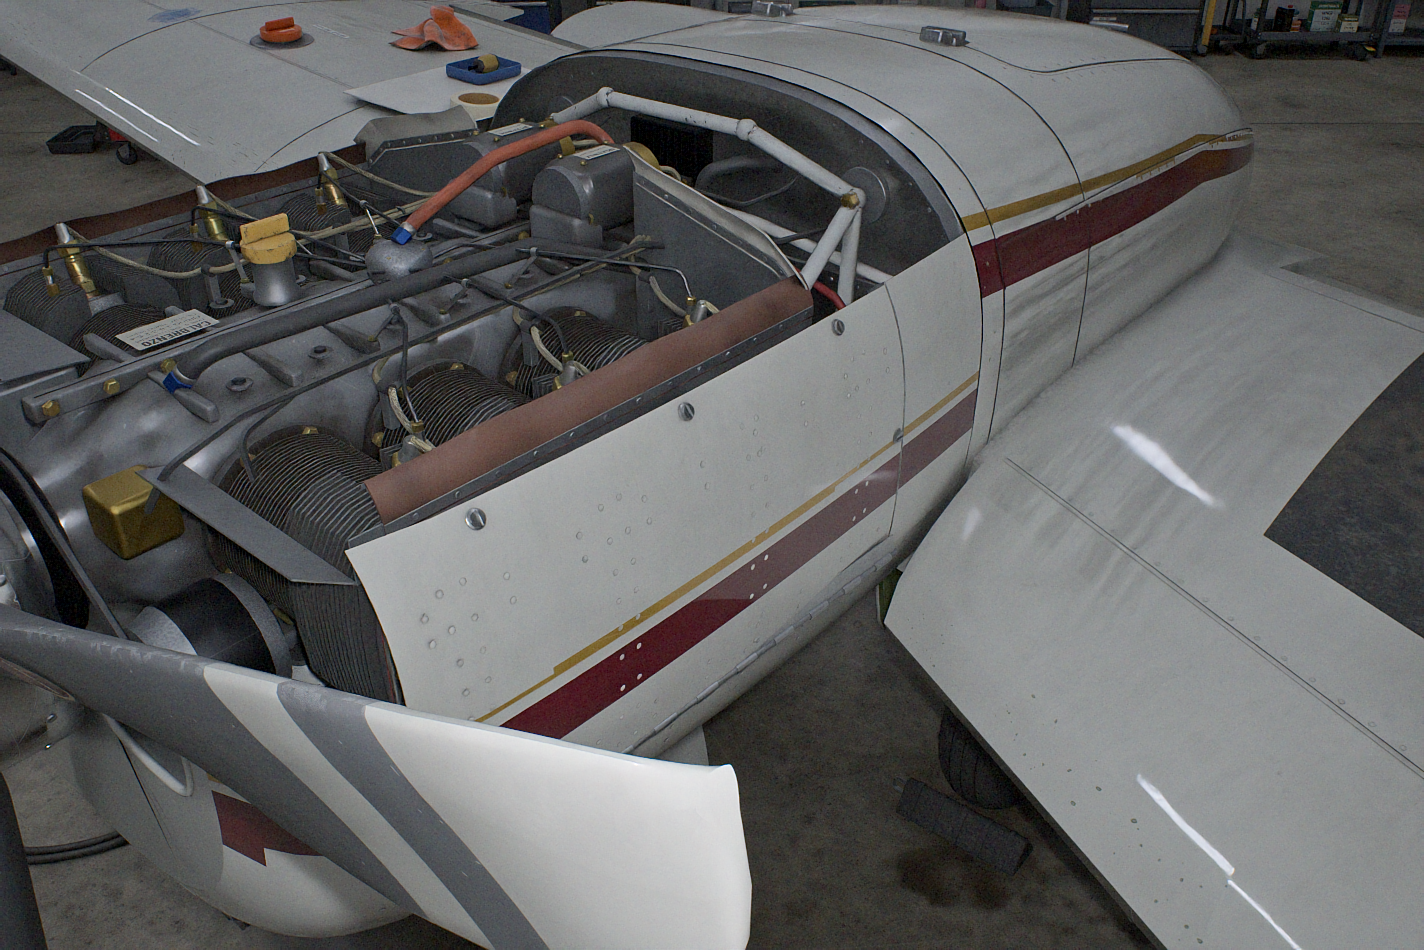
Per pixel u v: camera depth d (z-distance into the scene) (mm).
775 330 1209
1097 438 1568
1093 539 1426
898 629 1460
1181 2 7839
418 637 888
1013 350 1529
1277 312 1991
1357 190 5770
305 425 1113
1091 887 2261
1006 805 2321
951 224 1402
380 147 1633
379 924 1051
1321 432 1606
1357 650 1265
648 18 4653
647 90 1646
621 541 1015
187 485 998
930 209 1428
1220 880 1122
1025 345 1553
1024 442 1571
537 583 955
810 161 1467
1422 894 1059
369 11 3008
